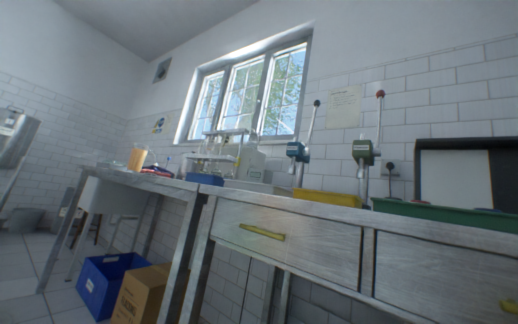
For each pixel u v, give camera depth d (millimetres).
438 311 290
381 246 350
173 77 2824
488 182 687
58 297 1308
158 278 1195
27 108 2469
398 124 1034
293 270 426
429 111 973
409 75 1073
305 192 490
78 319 1152
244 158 1233
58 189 2707
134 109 3351
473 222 313
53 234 2417
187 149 2086
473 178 710
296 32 1743
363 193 759
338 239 391
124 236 2302
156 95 2985
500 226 297
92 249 2185
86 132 2941
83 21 2893
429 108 977
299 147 863
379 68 1176
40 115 2560
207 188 611
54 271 1608
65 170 2760
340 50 1367
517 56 851
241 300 1244
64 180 2754
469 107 892
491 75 881
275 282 1116
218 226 578
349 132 1167
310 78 1443
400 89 1077
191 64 2618
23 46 2435
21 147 2142
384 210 384
